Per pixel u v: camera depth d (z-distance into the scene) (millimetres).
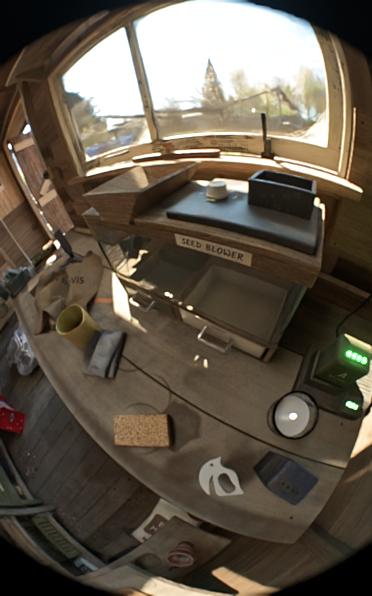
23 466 705
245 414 301
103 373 361
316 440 235
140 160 414
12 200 1262
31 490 558
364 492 94
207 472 239
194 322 400
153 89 267
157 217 236
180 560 160
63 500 585
